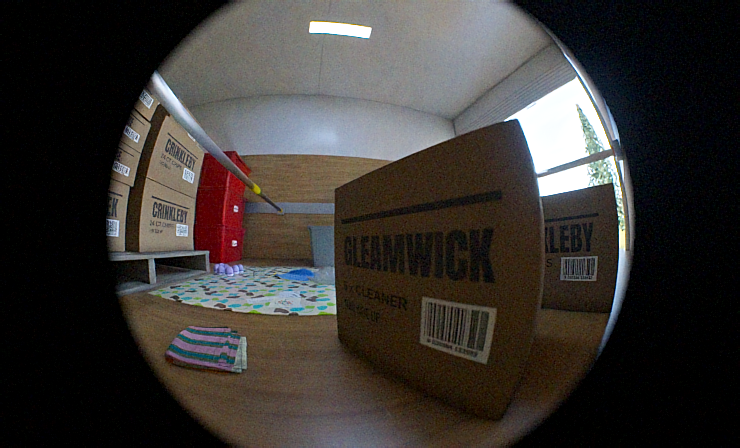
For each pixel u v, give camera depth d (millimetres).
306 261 1861
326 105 2303
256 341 282
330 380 205
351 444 94
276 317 418
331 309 510
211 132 1837
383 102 2536
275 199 2037
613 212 172
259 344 273
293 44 1328
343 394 176
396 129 2541
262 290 651
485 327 133
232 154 1325
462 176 164
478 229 150
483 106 2121
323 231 1481
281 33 1133
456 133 2811
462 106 2445
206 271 812
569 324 209
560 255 314
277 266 1390
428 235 193
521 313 111
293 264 1572
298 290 705
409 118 2626
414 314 199
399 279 222
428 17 1025
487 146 142
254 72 1592
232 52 1149
